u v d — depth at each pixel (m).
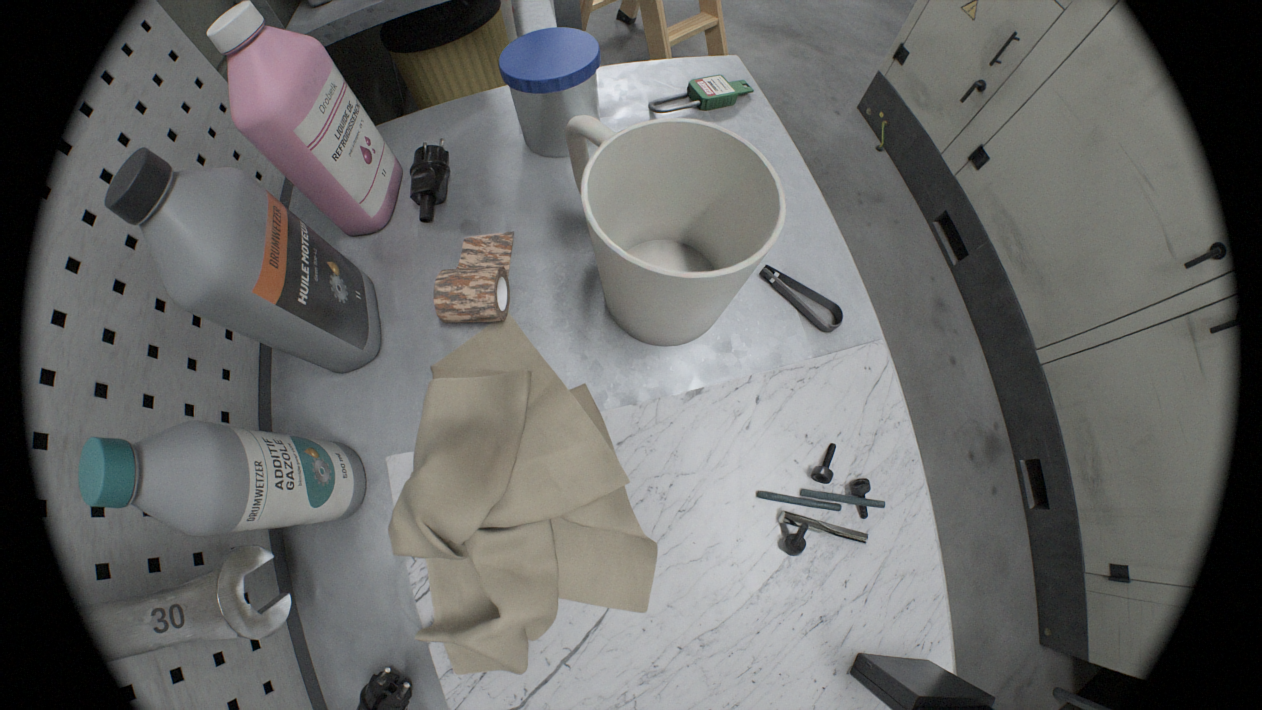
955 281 1.288
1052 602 0.876
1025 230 0.911
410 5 0.354
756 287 0.336
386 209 0.340
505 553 0.258
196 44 0.205
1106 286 0.672
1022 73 0.713
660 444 0.300
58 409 0.098
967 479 1.094
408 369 0.315
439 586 0.267
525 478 0.264
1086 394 0.785
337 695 0.234
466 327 0.325
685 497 0.290
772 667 0.252
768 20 1.707
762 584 0.272
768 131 0.386
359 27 0.353
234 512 0.153
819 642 0.257
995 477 1.092
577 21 0.448
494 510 0.253
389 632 0.256
